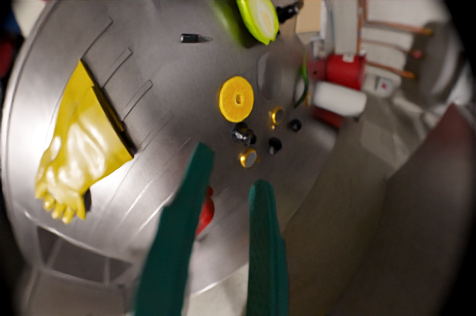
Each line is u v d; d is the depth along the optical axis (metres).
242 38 0.134
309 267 0.165
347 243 0.136
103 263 0.235
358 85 0.218
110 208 0.127
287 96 0.258
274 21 0.110
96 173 0.086
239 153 0.254
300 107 0.321
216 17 0.099
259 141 0.274
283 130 0.315
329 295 0.092
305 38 0.166
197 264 0.290
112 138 0.089
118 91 0.083
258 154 0.295
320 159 0.302
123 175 0.127
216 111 0.180
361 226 0.129
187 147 0.178
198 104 0.159
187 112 0.155
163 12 0.064
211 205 0.171
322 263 0.152
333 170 0.265
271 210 0.054
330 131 0.327
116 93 0.082
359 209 0.154
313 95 0.348
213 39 0.117
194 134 0.178
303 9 0.115
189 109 0.155
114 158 0.100
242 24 0.119
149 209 0.185
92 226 0.104
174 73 0.118
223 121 0.196
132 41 0.064
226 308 0.178
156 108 0.126
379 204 0.111
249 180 0.328
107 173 0.098
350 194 0.193
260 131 0.260
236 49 0.141
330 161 0.286
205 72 0.139
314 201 0.258
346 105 0.229
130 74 0.084
